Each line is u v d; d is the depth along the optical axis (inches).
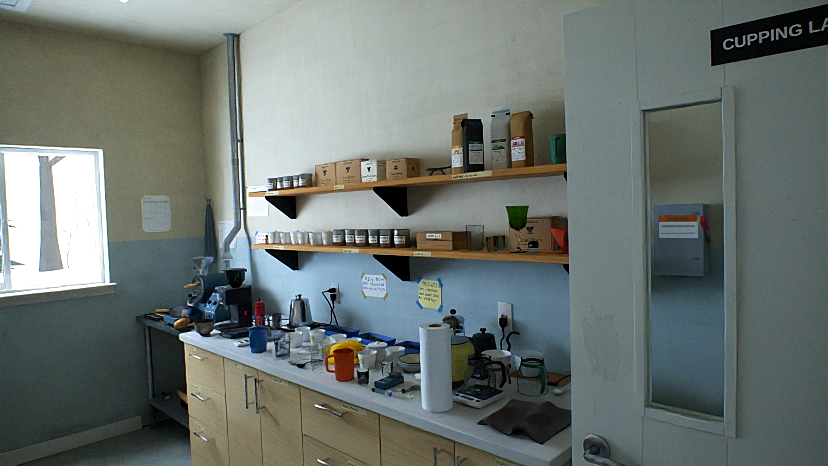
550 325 83.71
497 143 82.99
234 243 155.33
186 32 144.24
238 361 99.80
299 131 129.28
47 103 135.68
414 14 100.73
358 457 77.38
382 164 101.06
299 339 104.03
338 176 110.61
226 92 154.47
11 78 129.83
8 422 129.30
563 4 79.30
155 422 152.19
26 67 132.15
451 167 96.29
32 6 121.15
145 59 153.72
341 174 109.94
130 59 150.66
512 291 88.42
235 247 155.04
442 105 97.03
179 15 131.76
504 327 88.99
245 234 150.55
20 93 131.28
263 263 144.36
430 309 101.70
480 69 90.66
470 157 84.07
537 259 73.14
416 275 103.86
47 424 135.54
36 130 133.94
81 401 141.49
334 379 83.18
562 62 79.96
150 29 140.56
